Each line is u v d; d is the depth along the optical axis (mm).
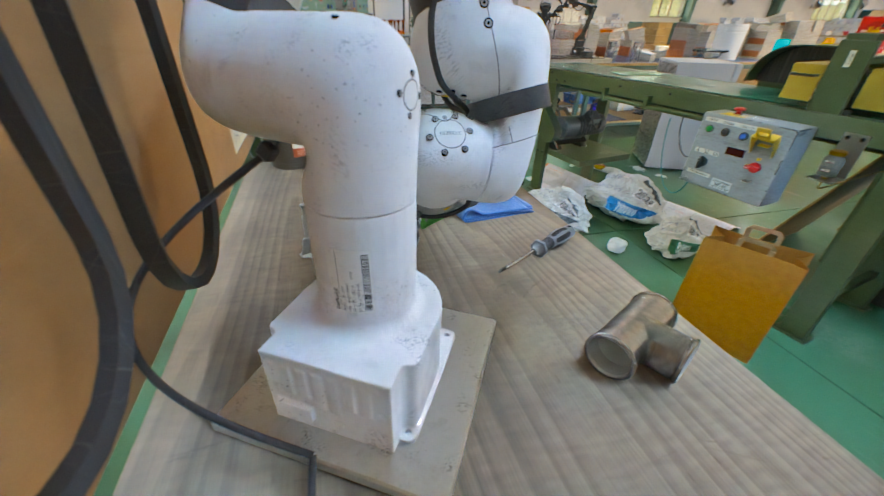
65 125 230
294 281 495
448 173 336
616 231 2373
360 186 226
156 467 289
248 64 216
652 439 315
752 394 355
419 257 549
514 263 514
